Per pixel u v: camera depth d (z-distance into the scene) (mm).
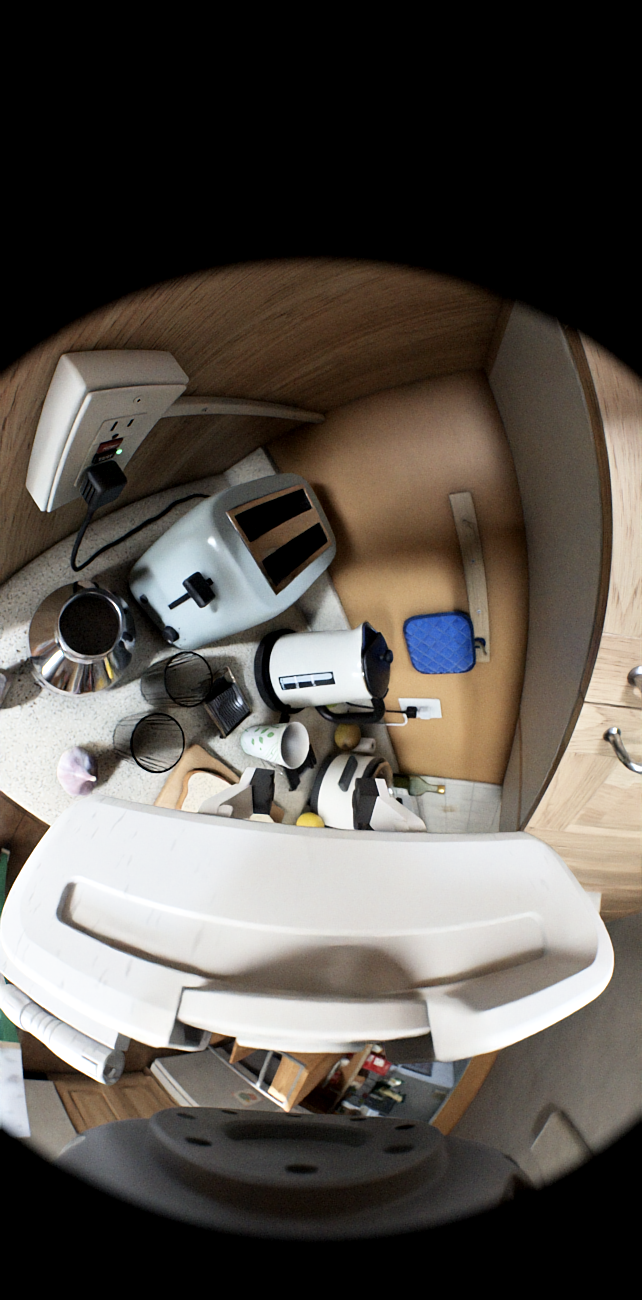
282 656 468
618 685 133
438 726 736
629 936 580
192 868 68
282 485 239
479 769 802
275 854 77
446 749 800
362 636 398
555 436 64
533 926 56
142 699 326
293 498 285
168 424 113
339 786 596
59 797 237
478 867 76
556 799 275
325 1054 928
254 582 235
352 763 618
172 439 144
